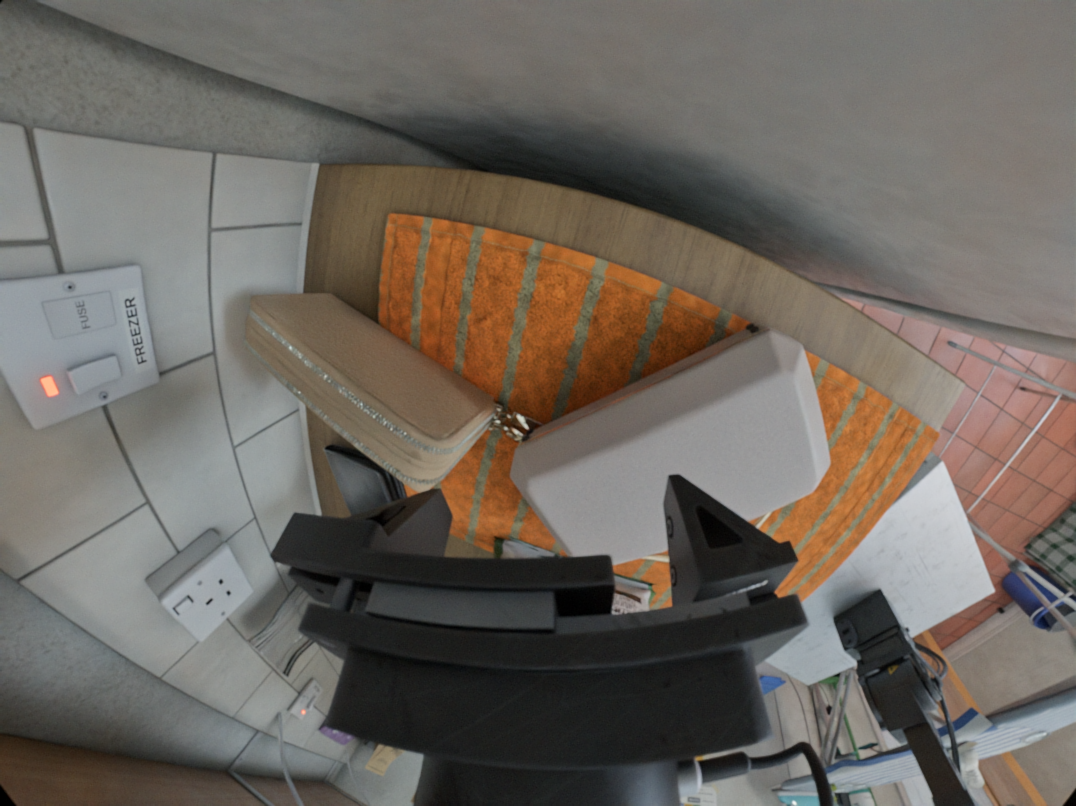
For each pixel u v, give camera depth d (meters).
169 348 0.161
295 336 0.174
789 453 0.162
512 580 0.063
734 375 0.163
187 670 0.188
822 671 0.420
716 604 0.058
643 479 0.193
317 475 0.377
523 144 0.254
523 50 0.091
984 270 0.078
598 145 0.206
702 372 0.173
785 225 0.212
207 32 0.062
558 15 0.065
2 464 0.067
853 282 0.256
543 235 0.211
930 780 0.121
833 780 0.531
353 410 0.174
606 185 0.356
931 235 0.086
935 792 0.111
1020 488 0.723
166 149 0.107
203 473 0.214
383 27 0.076
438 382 0.226
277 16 0.061
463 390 0.236
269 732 0.315
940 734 0.352
